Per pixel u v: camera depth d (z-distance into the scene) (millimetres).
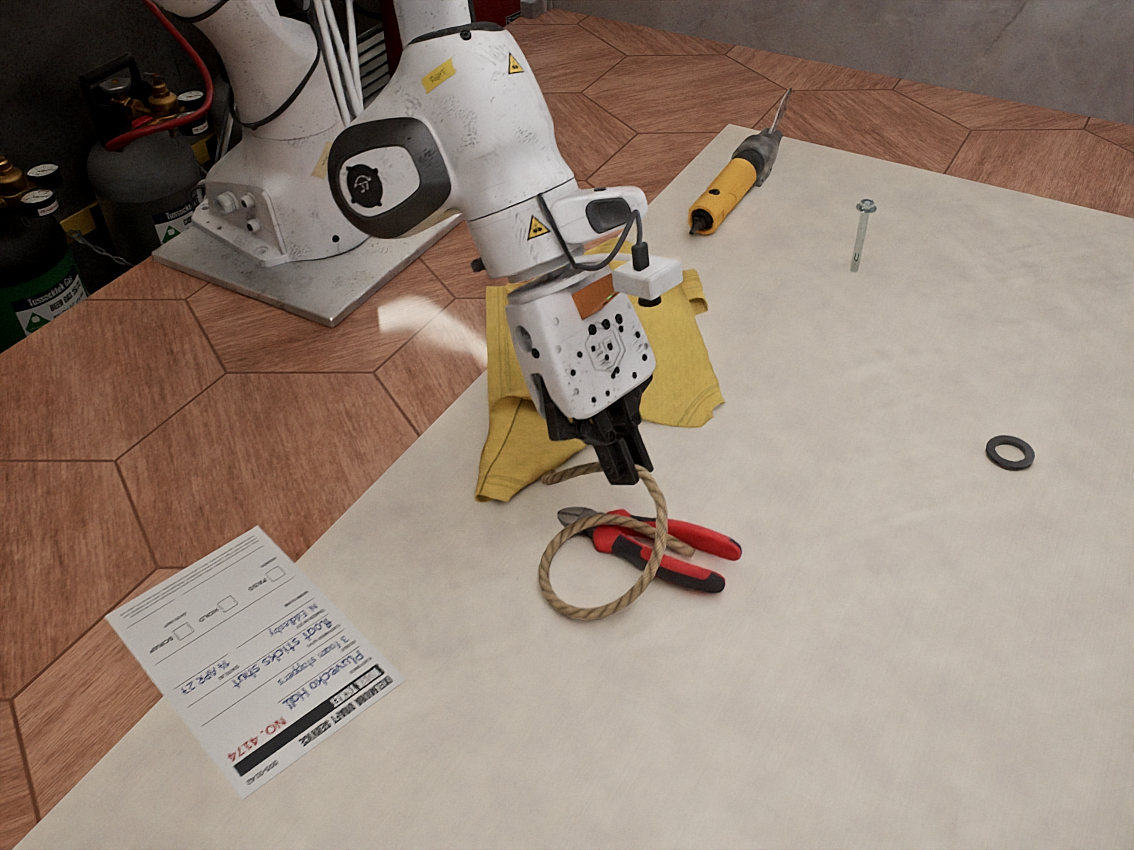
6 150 1929
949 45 1477
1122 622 814
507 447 961
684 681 782
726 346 1078
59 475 959
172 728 761
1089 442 963
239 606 841
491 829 700
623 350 808
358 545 888
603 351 794
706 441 974
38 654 813
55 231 1853
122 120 1990
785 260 1193
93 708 776
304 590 852
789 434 979
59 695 785
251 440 989
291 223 1162
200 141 2320
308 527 905
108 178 1985
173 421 1011
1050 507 904
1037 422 984
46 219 1847
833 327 1098
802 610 828
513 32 1695
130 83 1963
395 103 752
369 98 2864
